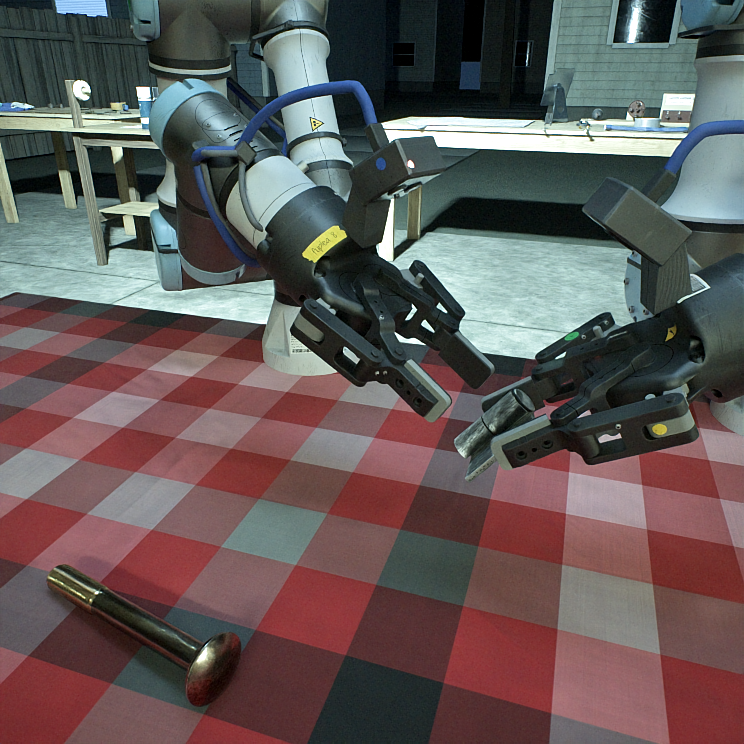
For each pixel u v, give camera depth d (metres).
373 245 0.451
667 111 3.490
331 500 0.530
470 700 0.362
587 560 0.466
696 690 0.368
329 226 0.405
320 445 0.609
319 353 0.384
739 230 0.528
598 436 0.355
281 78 0.565
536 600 0.431
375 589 0.439
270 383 0.729
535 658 0.388
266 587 0.440
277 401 0.689
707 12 0.486
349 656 0.389
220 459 0.586
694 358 0.333
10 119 4.375
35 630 0.405
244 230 0.437
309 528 0.498
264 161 0.428
